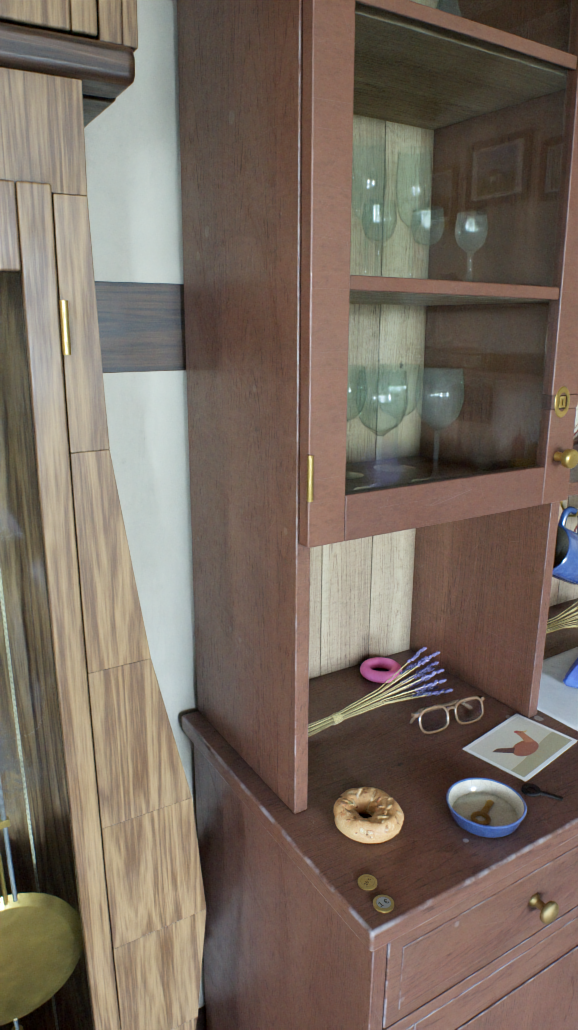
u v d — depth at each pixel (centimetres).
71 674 73.6
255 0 72.0
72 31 60.5
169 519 105.0
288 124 69.9
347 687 120.8
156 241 94.8
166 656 109.9
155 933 87.6
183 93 89.1
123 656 76.8
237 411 87.6
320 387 74.1
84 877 79.9
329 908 82.0
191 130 88.5
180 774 84.2
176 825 85.6
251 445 85.6
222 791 106.2
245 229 80.0
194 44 84.8
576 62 83.5
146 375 98.2
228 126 80.3
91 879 80.4
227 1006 118.2
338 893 76.2
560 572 107.2
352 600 124.7
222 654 101.7
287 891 91.3
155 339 97.6
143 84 89.2
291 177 70.7
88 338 67.3
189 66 86.7
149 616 106.8
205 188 87.2
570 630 143.7
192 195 90.6
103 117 87.6
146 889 85.3
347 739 105.4
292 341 74.6
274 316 77.1
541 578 105.4
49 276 63.8
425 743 104.4
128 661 77.2
